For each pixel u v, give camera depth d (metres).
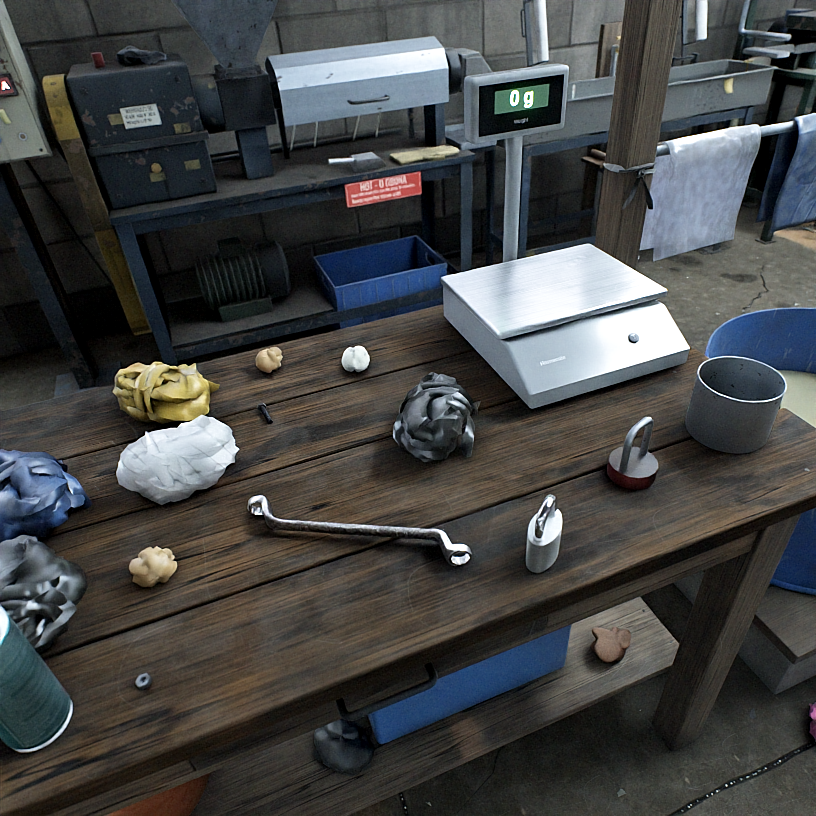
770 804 1.219
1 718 0.554
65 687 0.645
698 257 3.199
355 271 2.914
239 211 2.197
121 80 1.908
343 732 1.105
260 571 0.750
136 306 2.298
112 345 2.832
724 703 1.380
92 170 2.001
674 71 2.918
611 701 1.399
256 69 2.103
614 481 0.832
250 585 0.736
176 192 2.138
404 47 2.252
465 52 2.345
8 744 0.586
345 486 0.859
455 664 0.784
